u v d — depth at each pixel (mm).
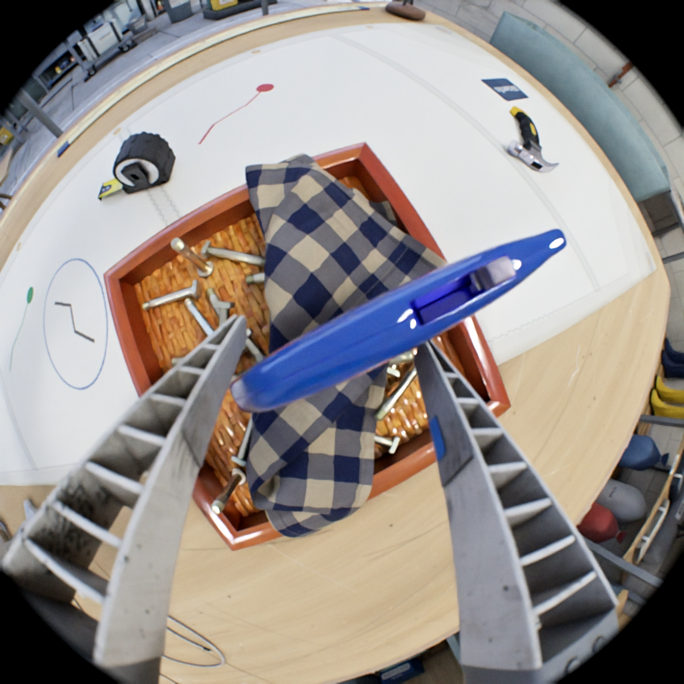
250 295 216
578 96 539
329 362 78
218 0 881
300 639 204
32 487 180
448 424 72
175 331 207
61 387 203
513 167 267
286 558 215
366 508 226
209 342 82
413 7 261
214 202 191
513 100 289
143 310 205
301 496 163
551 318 255
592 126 612
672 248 739
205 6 1195
